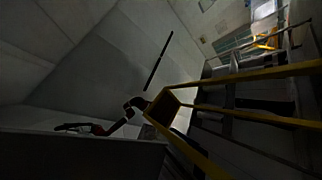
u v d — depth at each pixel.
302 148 0.514
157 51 2.867
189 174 0.416
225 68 1.516
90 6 1.459
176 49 3.491
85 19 1.506
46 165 0.300
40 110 1.271
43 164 0.297
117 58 2.080
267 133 0.809
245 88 1.126
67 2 1.107
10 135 0.260
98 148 0.394
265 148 0.779
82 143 0.360
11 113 0.973
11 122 0.846
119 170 0.446
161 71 2.951
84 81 1.689
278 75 0.195
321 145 0.594
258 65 0.933
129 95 2.237
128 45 2.259
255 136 0.861
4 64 0.879
